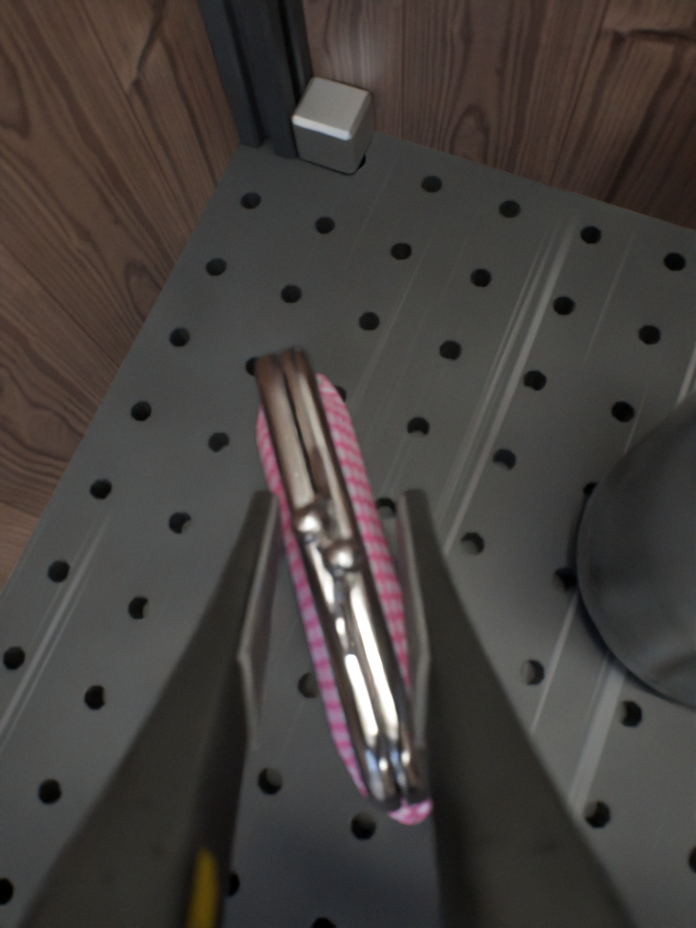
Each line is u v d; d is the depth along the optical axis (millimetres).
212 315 211
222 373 206
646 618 134
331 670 110
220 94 204
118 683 184
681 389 195
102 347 195
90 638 188
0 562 187
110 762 179
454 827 66
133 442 202
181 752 71
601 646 179
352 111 205
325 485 112
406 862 169
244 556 105
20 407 171
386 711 105
